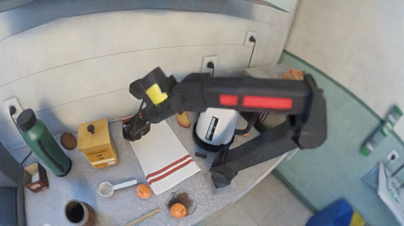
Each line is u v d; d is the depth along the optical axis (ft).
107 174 1.308
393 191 0.939
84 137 1.145
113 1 1.122
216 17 1.965
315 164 3.406
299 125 0.779
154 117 1.206
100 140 1.181
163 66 1.966
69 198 0.909
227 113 1.595
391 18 1.133
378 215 1.361
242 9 2.120
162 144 1.815
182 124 2.116
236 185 1.535
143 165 1.518
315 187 3.402
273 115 2.171
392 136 1.522
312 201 3.472
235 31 2.330
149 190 1.227
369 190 1.880
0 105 0.615
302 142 0.760
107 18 1.190
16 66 0.690
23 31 0.613
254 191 4.174
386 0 1.066
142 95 1.205
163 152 1.724
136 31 1.472
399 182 1.105
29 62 0.806
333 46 2.543
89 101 1.551
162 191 1.329
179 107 0.991
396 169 1.289
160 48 1.783
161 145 1.799
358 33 1.945
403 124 1.270
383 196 1.034
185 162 1.674
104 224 0.870
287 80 0.801
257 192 4.149
